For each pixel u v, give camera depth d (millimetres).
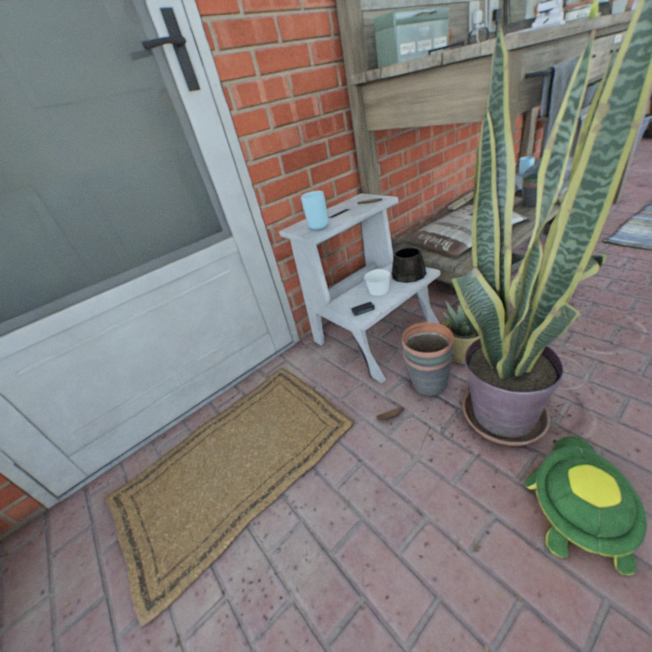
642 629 579
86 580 813
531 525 733
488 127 672
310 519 831
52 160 768
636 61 459
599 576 645
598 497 642
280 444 1020
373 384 1158
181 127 913
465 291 807
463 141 1758
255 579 748
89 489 1026
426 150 1586
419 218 1717
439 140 1625
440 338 1059
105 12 755
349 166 1319
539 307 730
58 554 878
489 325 825
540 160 2130
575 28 918
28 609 785
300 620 675
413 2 1223
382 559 733
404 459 913
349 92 1198
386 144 1411
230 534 827
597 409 927
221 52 915
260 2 935
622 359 1046
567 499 664
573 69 915
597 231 597
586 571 654
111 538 886
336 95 1182
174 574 779
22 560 883
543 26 1119
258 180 1094
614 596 618
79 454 1006
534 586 650
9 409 859
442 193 1784
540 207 563
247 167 1059
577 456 735
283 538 809
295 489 901
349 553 755
